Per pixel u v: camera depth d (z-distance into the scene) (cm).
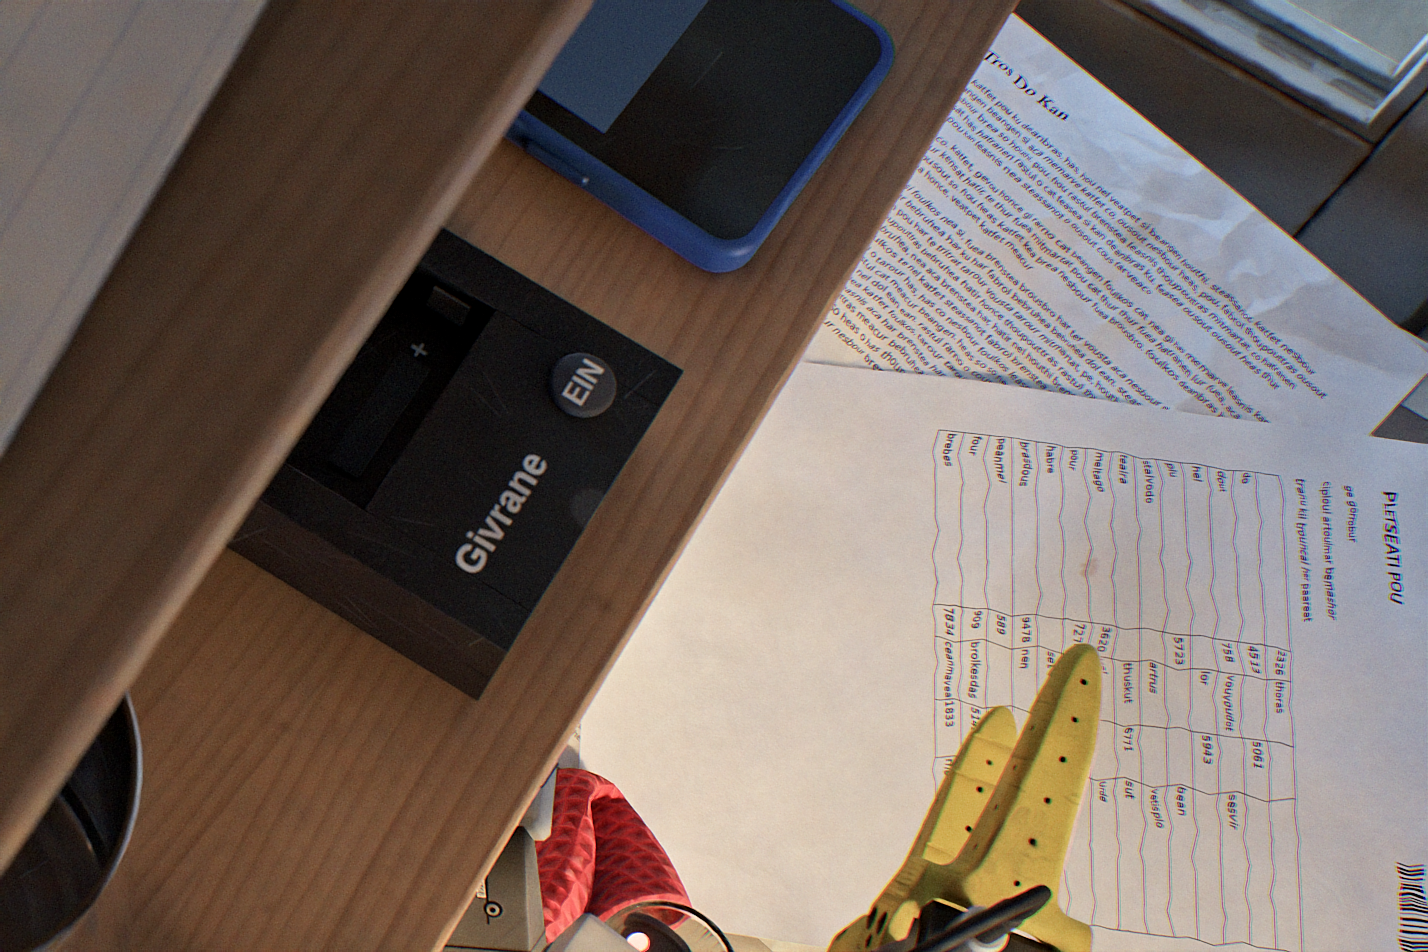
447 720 69.1
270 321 35.4
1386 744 112.5
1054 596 113.1
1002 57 122.1
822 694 111.0
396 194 36.1
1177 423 116.4
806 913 107.6
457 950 85.5
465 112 36.6
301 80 36.6
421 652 68.6
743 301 73.6
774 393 72.8
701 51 74.7
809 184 74.9
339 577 67.9
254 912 67.0
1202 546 114.5
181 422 34.8
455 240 69.9
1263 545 114.8
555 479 67.9
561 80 74.0
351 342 36.2
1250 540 114.9
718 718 110.3
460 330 70.9
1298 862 110.5
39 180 35.2
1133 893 109.5
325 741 68.6
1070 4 129.4
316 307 35.5
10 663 33.6
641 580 70.7
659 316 73.3
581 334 69.3
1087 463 115.2
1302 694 112.8
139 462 34.6
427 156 36.3
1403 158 125.9
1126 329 117.8
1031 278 118.2
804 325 73.5
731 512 113.4
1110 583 113.5
